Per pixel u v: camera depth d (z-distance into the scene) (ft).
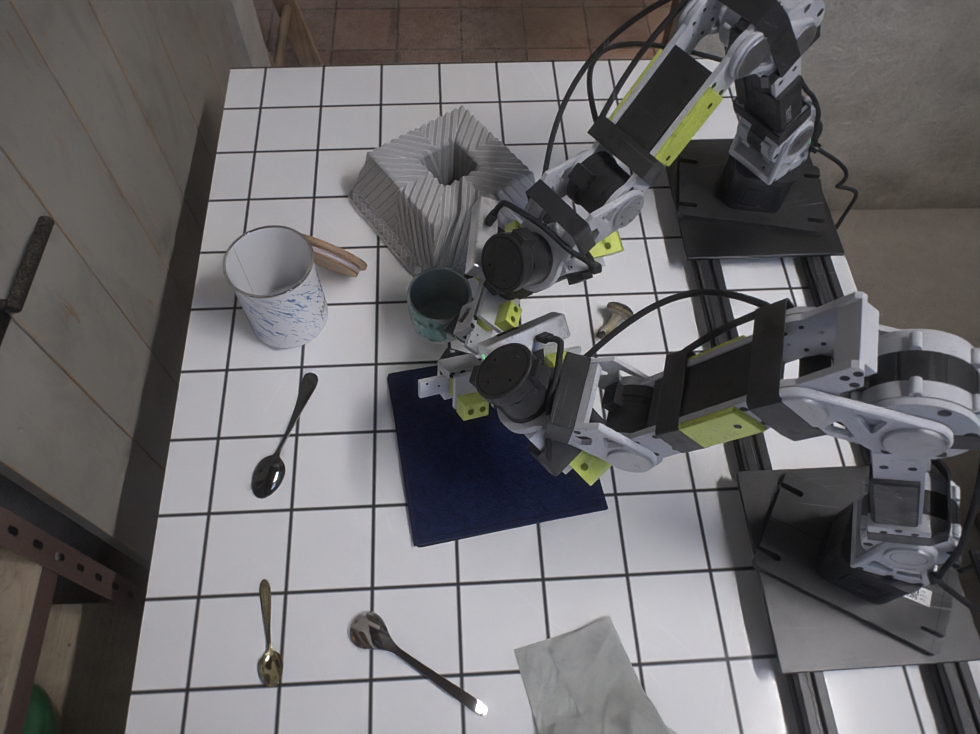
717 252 3.441
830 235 3.504
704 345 3.338
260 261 3.216
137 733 2.544
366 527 2.908
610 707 2.578
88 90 3.260
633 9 8.692
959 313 6.727
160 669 2.644
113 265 3.524
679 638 2.733
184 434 3.080
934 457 1.812
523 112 4.020
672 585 2.825
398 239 3.494
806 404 1.708
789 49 2.414
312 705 2.599
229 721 2.569
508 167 3.393
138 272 3.785
